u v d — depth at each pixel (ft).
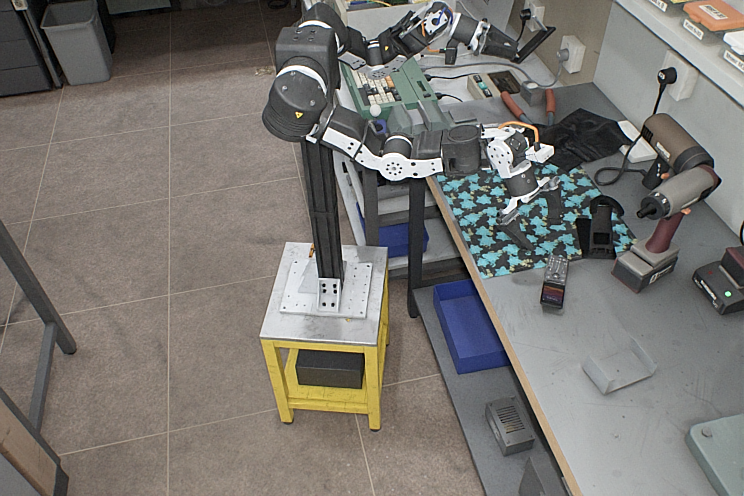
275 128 3.882
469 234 4.483
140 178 9.657
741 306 3.859
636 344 3.651
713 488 3.135
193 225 8.852
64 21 11.735
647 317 3.909
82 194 9.425
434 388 6.843
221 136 10.392
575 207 4.651
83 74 11.591
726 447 3.182
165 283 8.078
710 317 3.894
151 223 8.910
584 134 5.302
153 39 12.965
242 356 7.226
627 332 3.832
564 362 3.693
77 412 6.772
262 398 6.822
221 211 9.047
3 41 10.758
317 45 3.979
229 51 12.489
